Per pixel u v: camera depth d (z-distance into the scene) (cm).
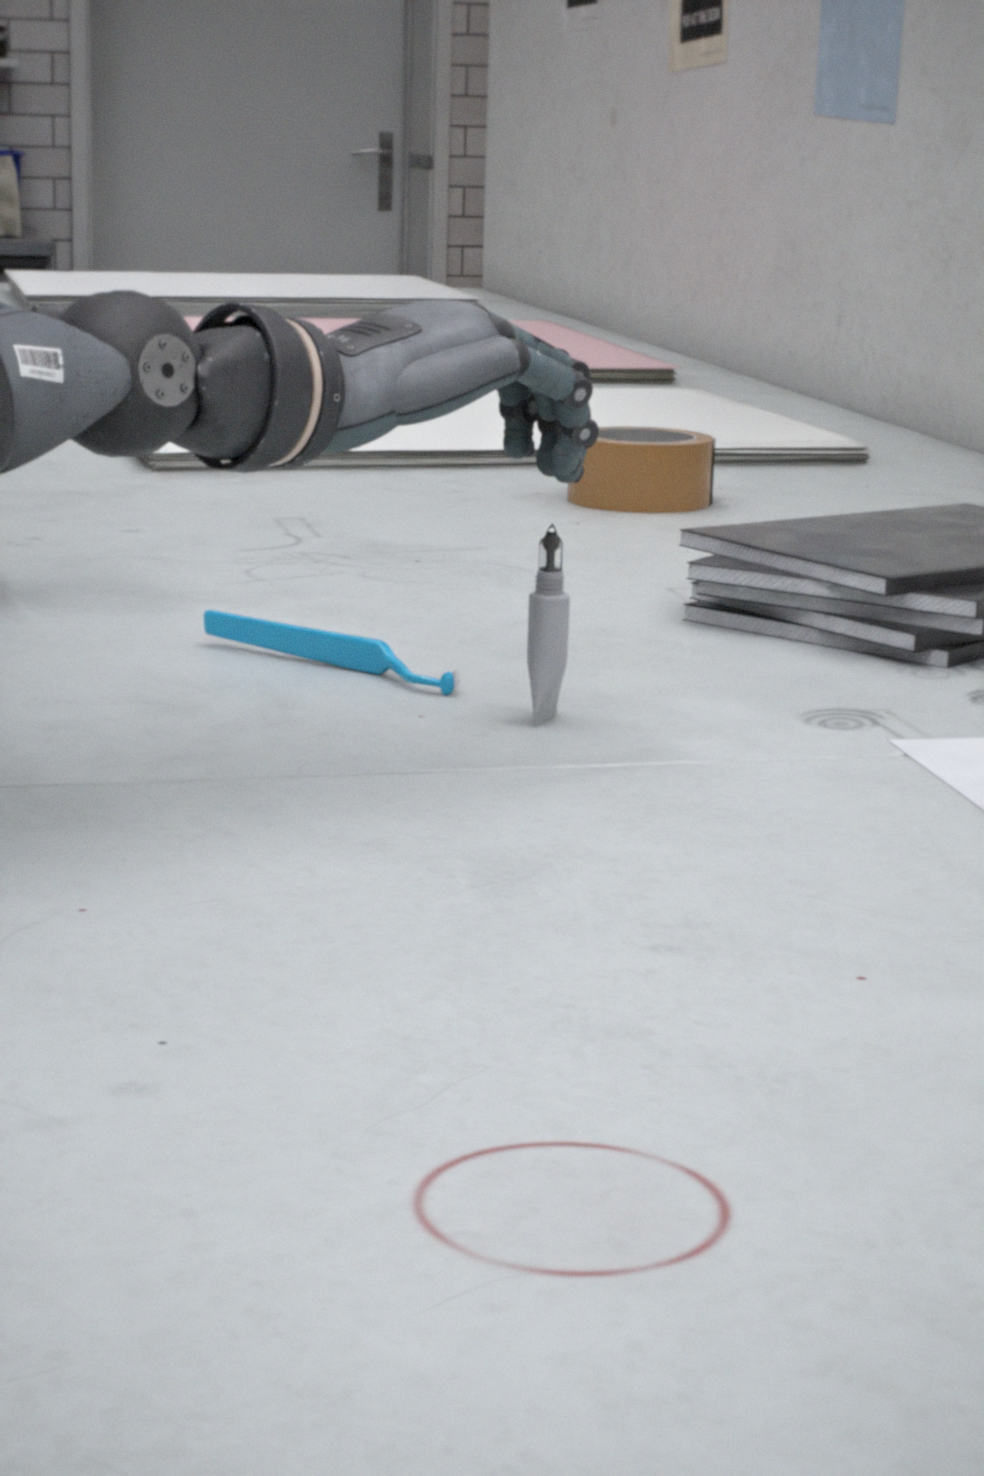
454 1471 53.2
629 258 314.3
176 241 751.0
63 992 80.8
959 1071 76.3
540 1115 72.1
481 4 724.5
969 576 134.6
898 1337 59.6
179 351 94.3
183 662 128.0
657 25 300.4
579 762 110.8
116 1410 55.3
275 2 740.9
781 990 82.8
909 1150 70.4
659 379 261.9
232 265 756.6
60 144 706.9
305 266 761.7
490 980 83.0
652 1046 77.6
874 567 134.0
